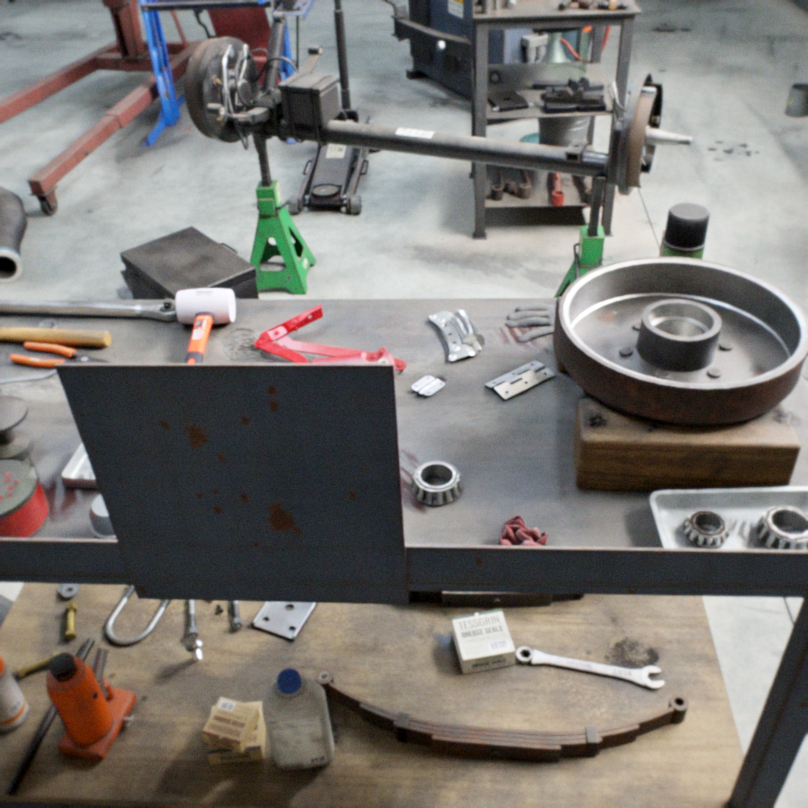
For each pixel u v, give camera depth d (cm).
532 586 107.5
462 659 163.1
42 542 103.5
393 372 84.3
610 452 109.9
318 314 146.5
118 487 96.4
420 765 150.9
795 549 102.8
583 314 129.2
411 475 118.2
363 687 163.7
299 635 173.8
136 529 100.5
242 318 152.1
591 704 158.8
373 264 342.0
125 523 99.9
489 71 367.2
